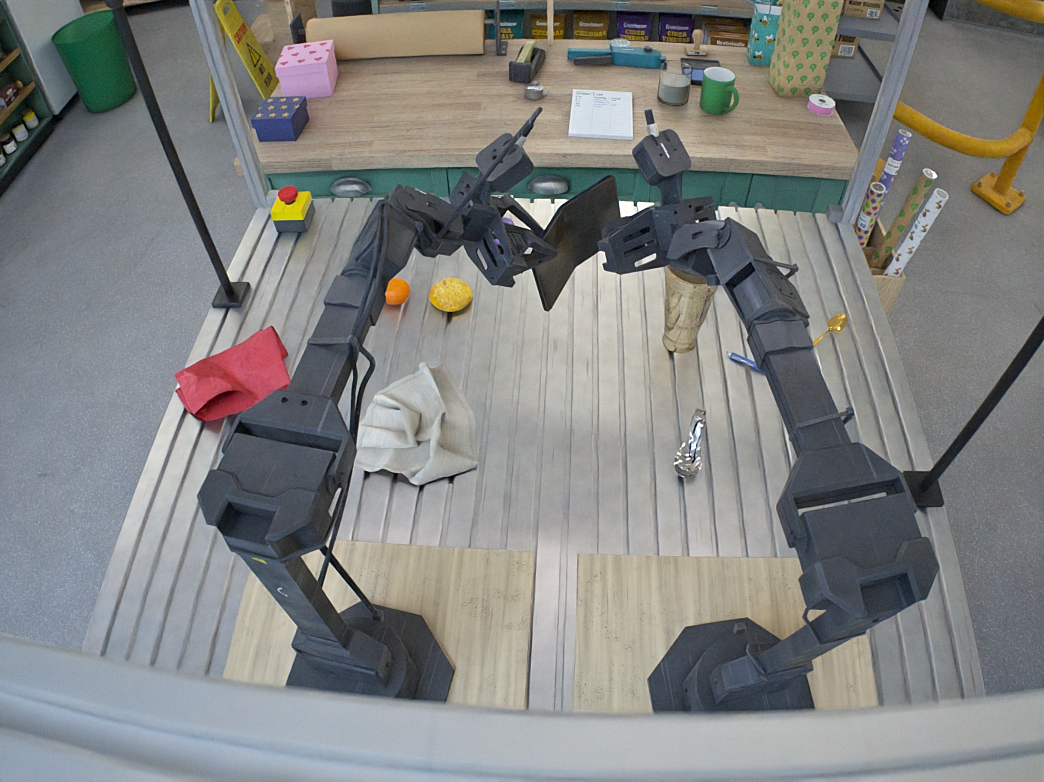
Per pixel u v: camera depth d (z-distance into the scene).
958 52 3.911
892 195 2.899
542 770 0.108
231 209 2.909
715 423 1.091
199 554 0.969
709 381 1.142
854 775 0.109
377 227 0.626
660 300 1.255
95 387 2.325
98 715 0.113
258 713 0.113
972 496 1.983
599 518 0.998
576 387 1.140
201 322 2.500
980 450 2.084
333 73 1.760
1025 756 0.107
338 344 0.602
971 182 2.988
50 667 0.116
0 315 2.581
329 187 1.694
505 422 1.102
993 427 2.136
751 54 1.795
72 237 2.865
